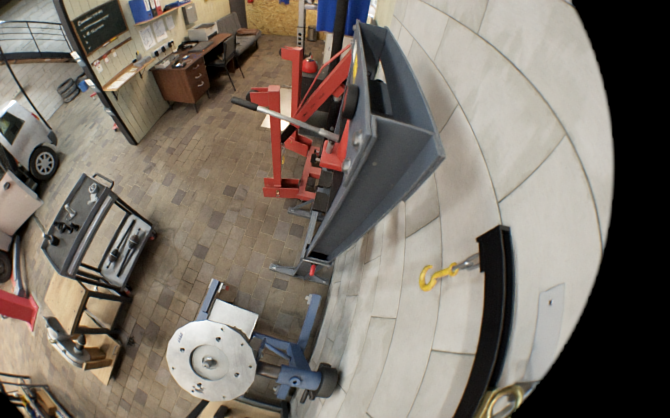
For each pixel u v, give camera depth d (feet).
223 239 5.693
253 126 8.425
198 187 6.788
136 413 2.125
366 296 2.359
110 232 5.787
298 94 5.264
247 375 1.532
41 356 2.119
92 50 4.699
